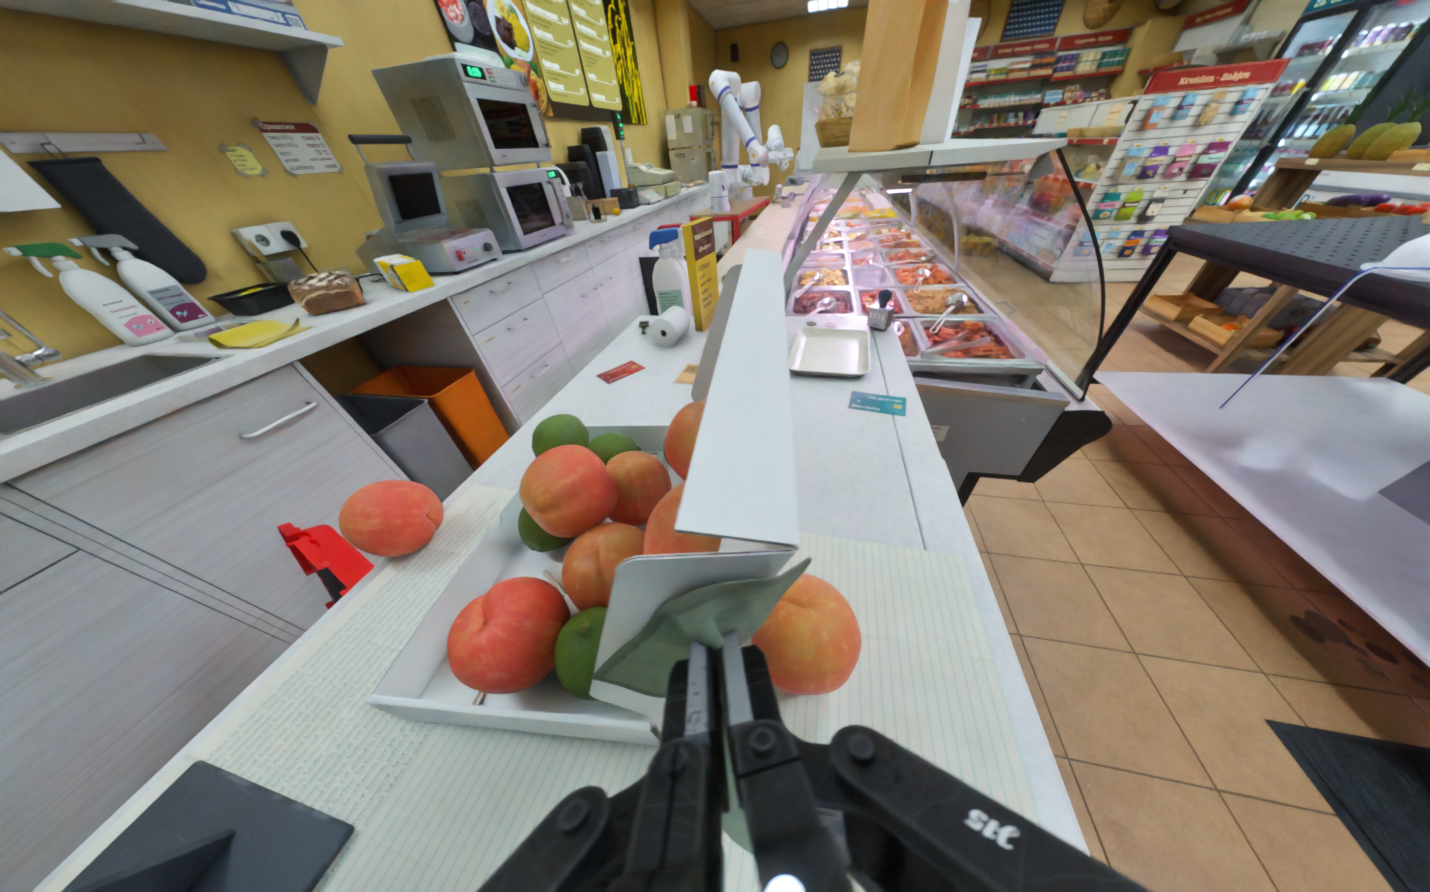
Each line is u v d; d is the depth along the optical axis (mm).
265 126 1312
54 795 716
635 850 57
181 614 849
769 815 58
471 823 233
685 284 981
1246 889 739
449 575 377
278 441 982
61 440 682
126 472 764
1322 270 1000
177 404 805
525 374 1827
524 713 236
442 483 1490
